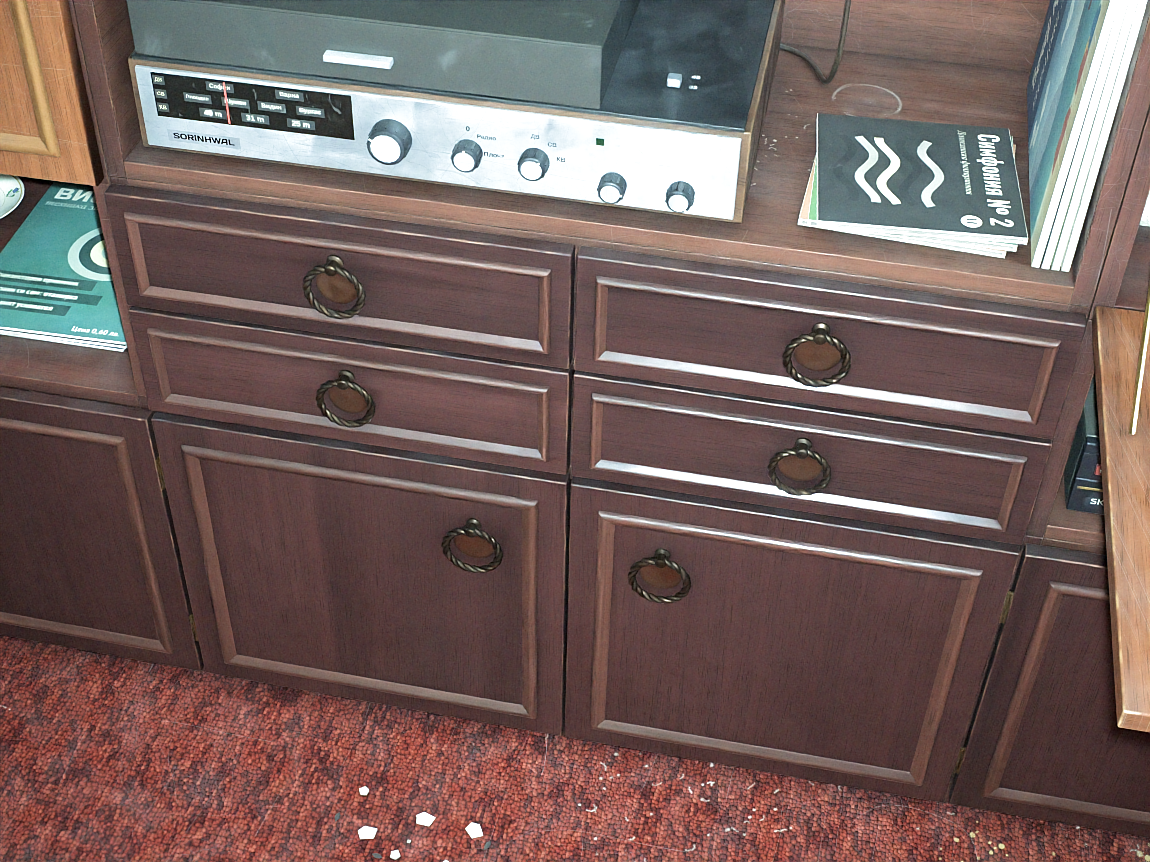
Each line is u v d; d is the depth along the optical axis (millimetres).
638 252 1417
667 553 1631
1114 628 1092
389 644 1826
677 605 1683
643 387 1494
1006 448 1454
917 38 1624
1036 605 1577
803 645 1685
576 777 1895
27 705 1958
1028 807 1789
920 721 1728
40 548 1841
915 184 1427
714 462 1538
